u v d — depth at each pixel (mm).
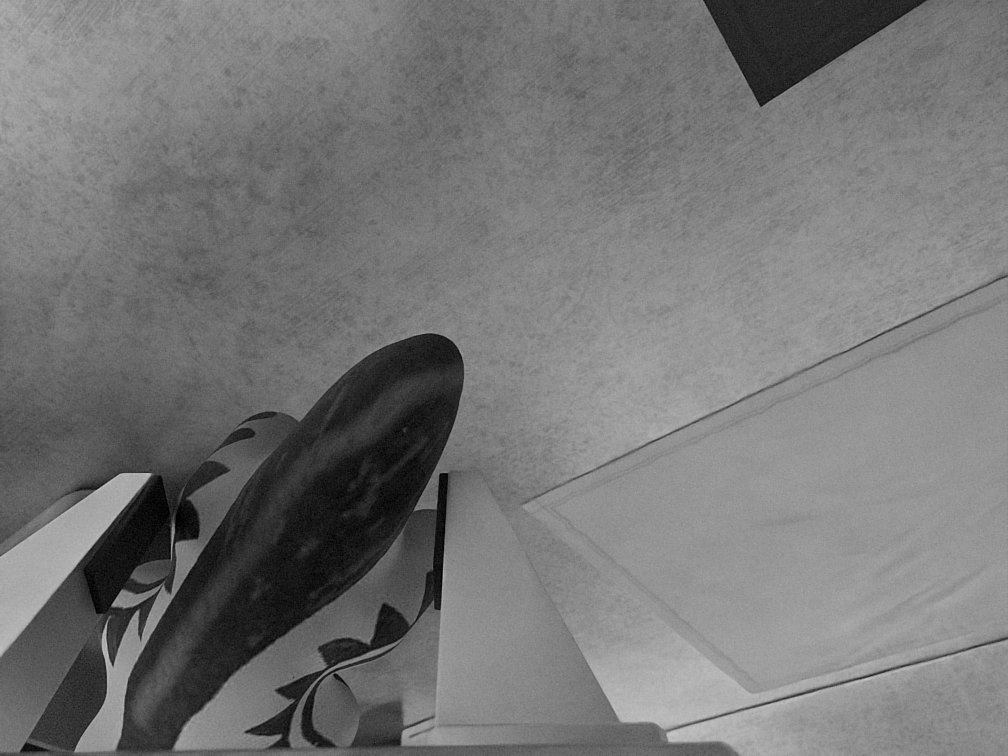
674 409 305
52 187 238
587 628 431
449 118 221
